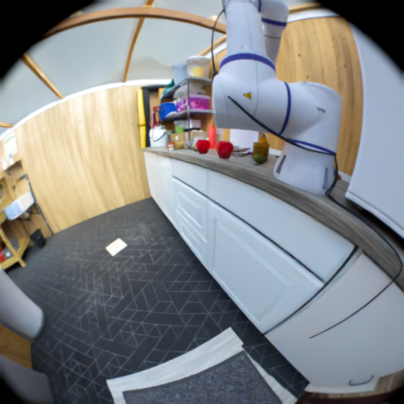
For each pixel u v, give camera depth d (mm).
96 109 1118
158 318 837
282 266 430
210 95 1114
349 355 180
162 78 1317
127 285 1033
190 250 1382
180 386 466
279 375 477
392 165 86
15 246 815
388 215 125
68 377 278
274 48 221
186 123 1456
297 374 446
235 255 669
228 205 587
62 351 423
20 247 918
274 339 569
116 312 827
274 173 358
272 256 460
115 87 1058
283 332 495
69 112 882
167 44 545
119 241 1467
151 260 1269
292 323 436
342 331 229
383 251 125
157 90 1408
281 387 402
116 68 714
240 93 202
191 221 1017
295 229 349
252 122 258
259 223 468
